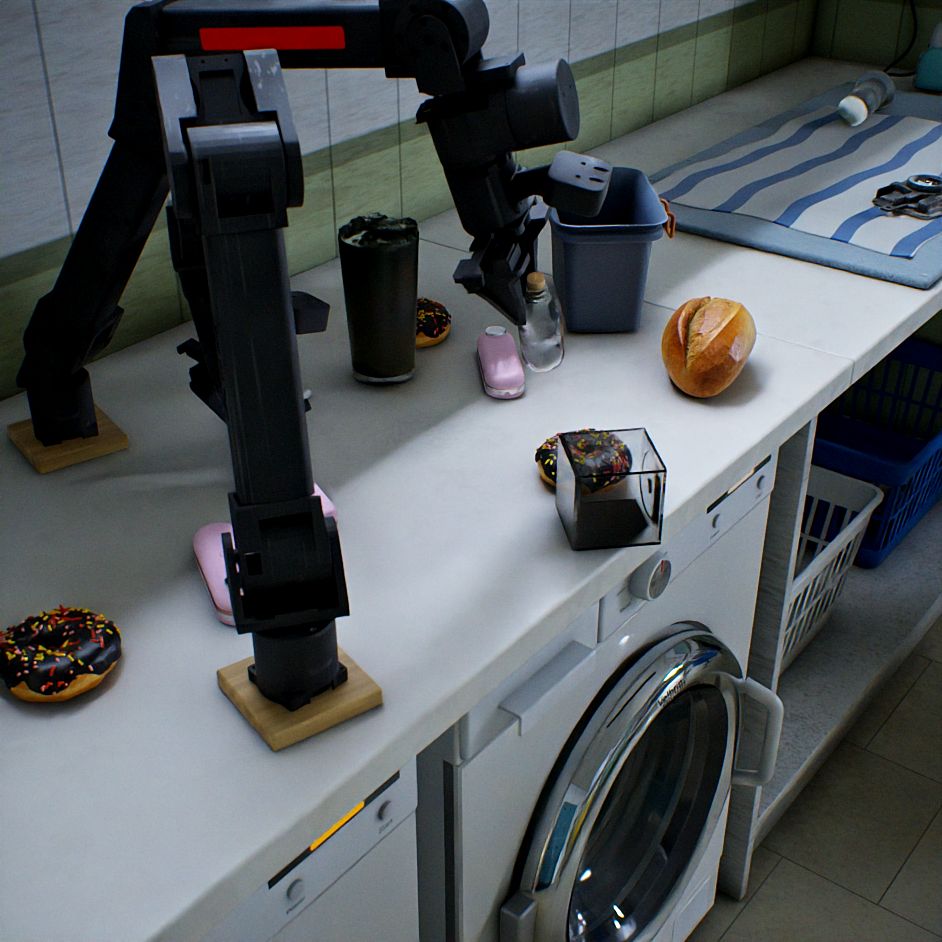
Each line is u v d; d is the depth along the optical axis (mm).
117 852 851
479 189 1049
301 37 1021
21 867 841
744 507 1503
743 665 1688
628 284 1501
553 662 1226
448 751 1166
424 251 1772
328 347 1512
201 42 1045
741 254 1755
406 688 990
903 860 2021
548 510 1206
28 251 1374
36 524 1191
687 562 1420
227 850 852
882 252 1720
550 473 1223
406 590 1099
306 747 935
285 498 909
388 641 1040
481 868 1263
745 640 1664
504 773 1238
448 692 987
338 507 1213
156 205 1159
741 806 1872
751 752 1817
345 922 1090
